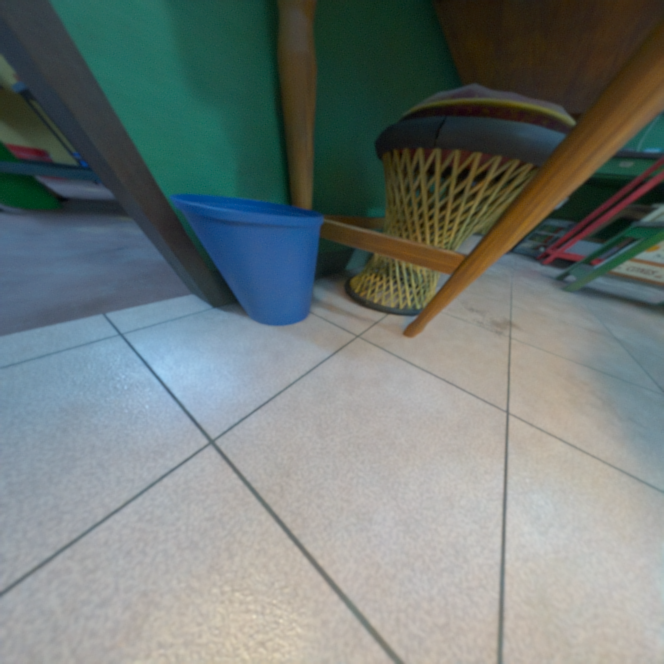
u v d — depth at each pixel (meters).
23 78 0.174
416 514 0.182
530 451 0.249
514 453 0.243
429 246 0.272
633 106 0.126
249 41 0.210
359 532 0.167
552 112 0.200
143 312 0.366
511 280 0.979
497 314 0.598
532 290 0.881
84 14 0.146
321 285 0.589
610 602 0.154
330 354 0.344
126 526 0.151
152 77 0.183
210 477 0.183
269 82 0.242
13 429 0.191
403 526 0.174
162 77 0.187
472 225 0.336
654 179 1.007
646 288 1.337
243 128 0.254
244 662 0.115
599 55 0.318
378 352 0.368
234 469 0.190
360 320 0.454
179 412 0.227
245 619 0.126
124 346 0.294
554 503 0.205
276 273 0.259
